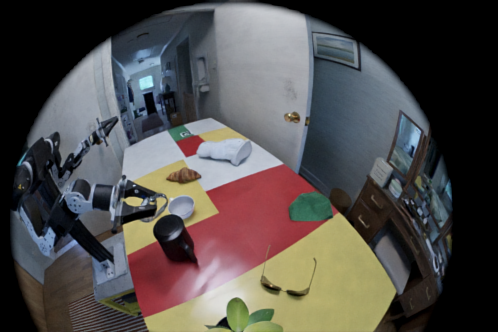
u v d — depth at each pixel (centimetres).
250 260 47.7
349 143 105.5
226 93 104.0
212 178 70.3
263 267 46.1
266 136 95.4
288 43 33.7
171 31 91.6
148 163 83.4
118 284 64.5
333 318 34.4
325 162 144.2
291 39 30.0
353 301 36.1
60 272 107.9
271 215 57.1
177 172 67.2
